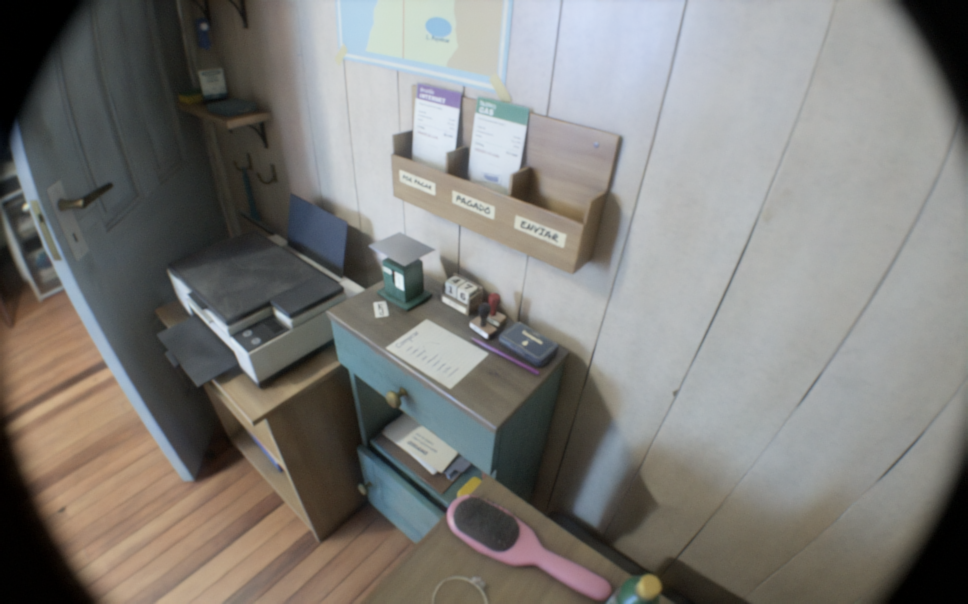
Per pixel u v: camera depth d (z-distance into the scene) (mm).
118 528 1152
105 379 1611
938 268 413
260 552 1170
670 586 952
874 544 587
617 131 585
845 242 469
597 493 965
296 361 940
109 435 1409
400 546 1229
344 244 1019
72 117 812
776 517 689
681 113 524
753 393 626
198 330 984
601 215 649
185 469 1266
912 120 376
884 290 460
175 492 1280
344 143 973
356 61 832
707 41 469
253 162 1303
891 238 436
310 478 1062
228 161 1421
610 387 800
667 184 575
